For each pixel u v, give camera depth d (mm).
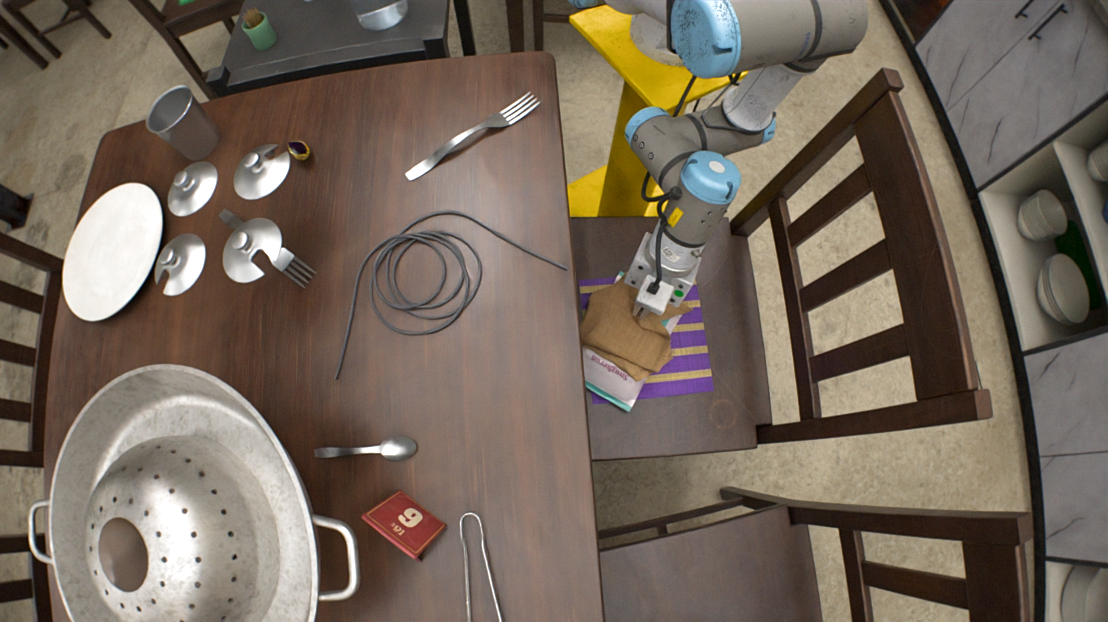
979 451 1257
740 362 827
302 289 516
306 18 701
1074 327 1251
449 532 466
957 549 1184
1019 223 1289
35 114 1434
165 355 491
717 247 875
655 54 624
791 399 1273
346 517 463
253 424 373
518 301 523
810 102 1517
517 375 505
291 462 349
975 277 1396
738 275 864
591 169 1406
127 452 314
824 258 1376
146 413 369
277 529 356
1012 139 1164
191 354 493
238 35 692
